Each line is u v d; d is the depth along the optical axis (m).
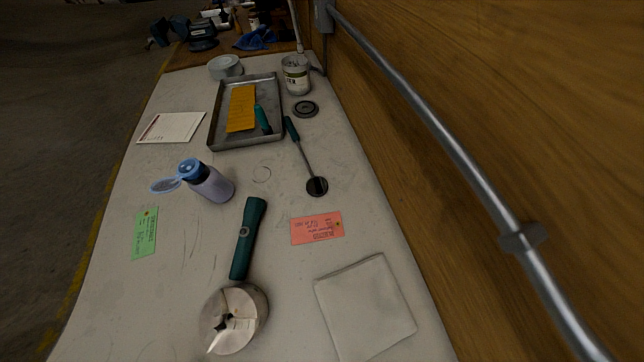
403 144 0.284
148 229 0.331
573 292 0.101
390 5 0.213
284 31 0.767
